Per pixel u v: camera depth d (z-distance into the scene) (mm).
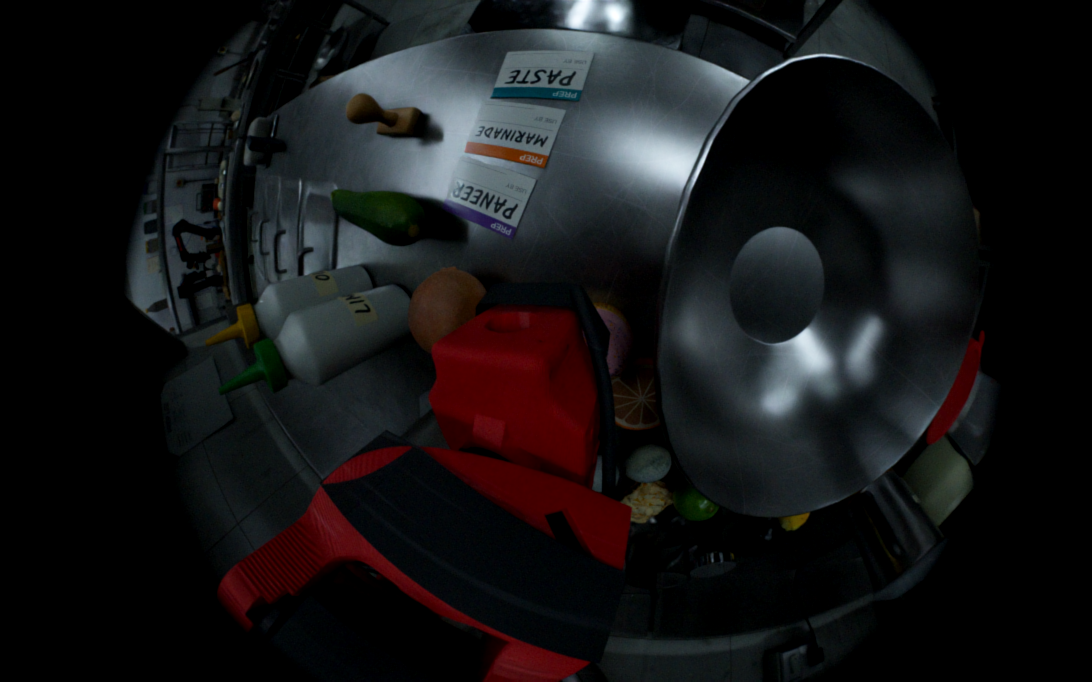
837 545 215
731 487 107
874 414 91
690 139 145
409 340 274
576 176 176
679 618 213
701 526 200
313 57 897
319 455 285
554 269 204
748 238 155
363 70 173
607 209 179
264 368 100
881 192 71
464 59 155
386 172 214
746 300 170
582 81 146
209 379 206
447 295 165
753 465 125
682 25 367
